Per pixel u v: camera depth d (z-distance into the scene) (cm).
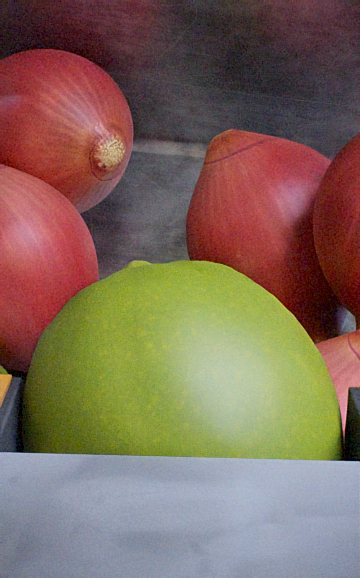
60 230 37.8
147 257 45.1
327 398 19.6
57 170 41.0
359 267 34.0
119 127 41.3
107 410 18.1
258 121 47.2
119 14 43.4
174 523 13.5
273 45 43.8
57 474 14.7
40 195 38.1
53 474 14.7
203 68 45.1
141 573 12.4
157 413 17.9
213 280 19.6
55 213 38.0
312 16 42.5
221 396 18.1
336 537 13.3
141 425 17.9
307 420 18.9
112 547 12.9
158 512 13.8
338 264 34.7
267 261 38.4
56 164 40.9
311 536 13.3
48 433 18.8
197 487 14.5
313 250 38.4
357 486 14.6
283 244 38.2
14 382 20.2
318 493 14.4
